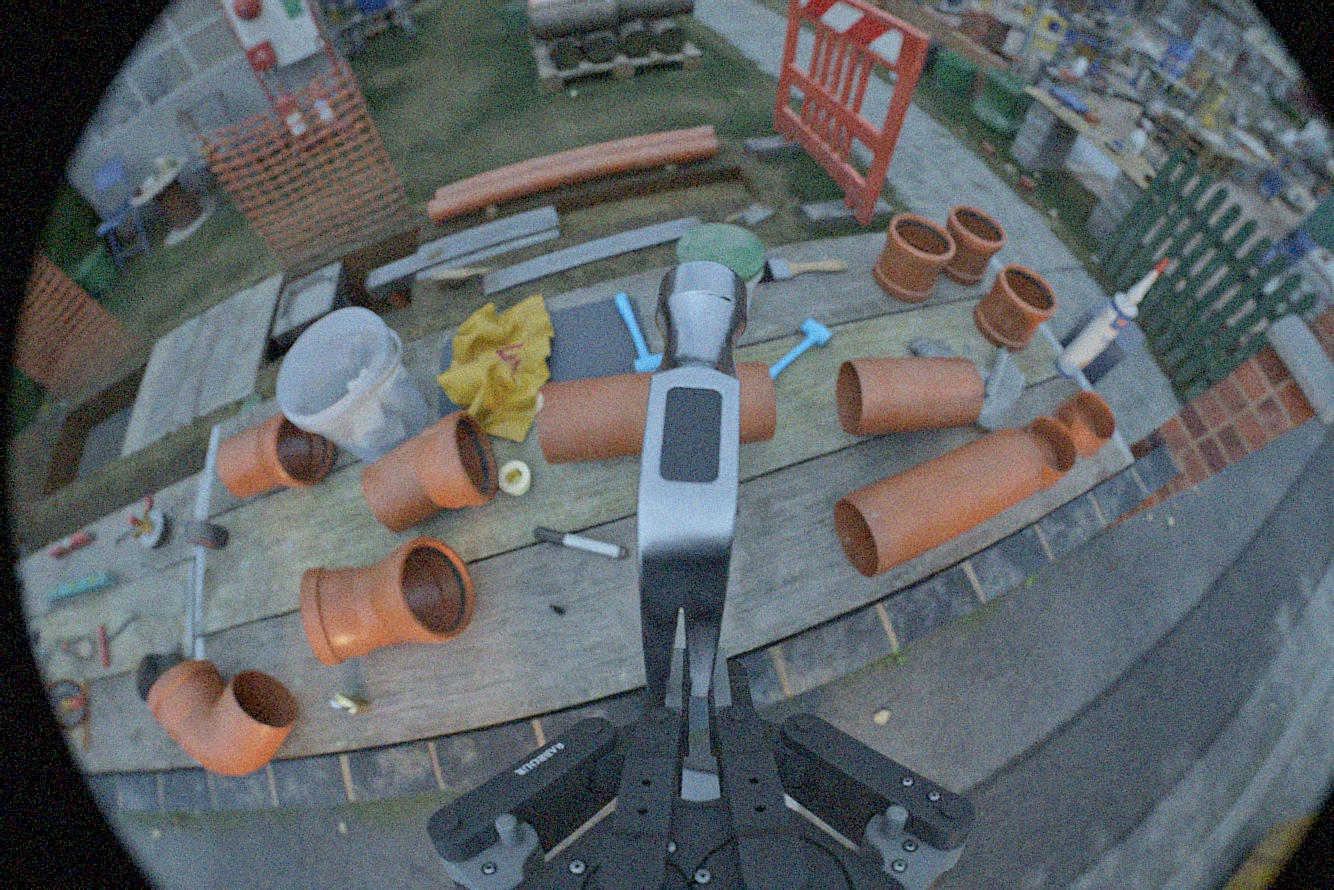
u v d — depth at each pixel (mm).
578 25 2459
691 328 139
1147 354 1927
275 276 1953
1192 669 1233
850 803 100
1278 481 1632
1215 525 1506
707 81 2842
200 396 1603
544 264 1934
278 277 1948
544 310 795
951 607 860
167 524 684
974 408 633
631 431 590
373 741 496
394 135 2570
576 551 635
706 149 2188
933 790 90
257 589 566
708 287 140
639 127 2474
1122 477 1002
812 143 2114
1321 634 1235
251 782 606
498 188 1995
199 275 2006
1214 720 1131
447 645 566
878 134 1654
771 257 893
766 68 3040
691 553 113
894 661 1297
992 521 673
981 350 821
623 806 86
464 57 3283
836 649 825
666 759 102
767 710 1234
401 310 1820
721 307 141
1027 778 1117
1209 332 1536
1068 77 2751
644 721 123
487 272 1813
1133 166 1965
